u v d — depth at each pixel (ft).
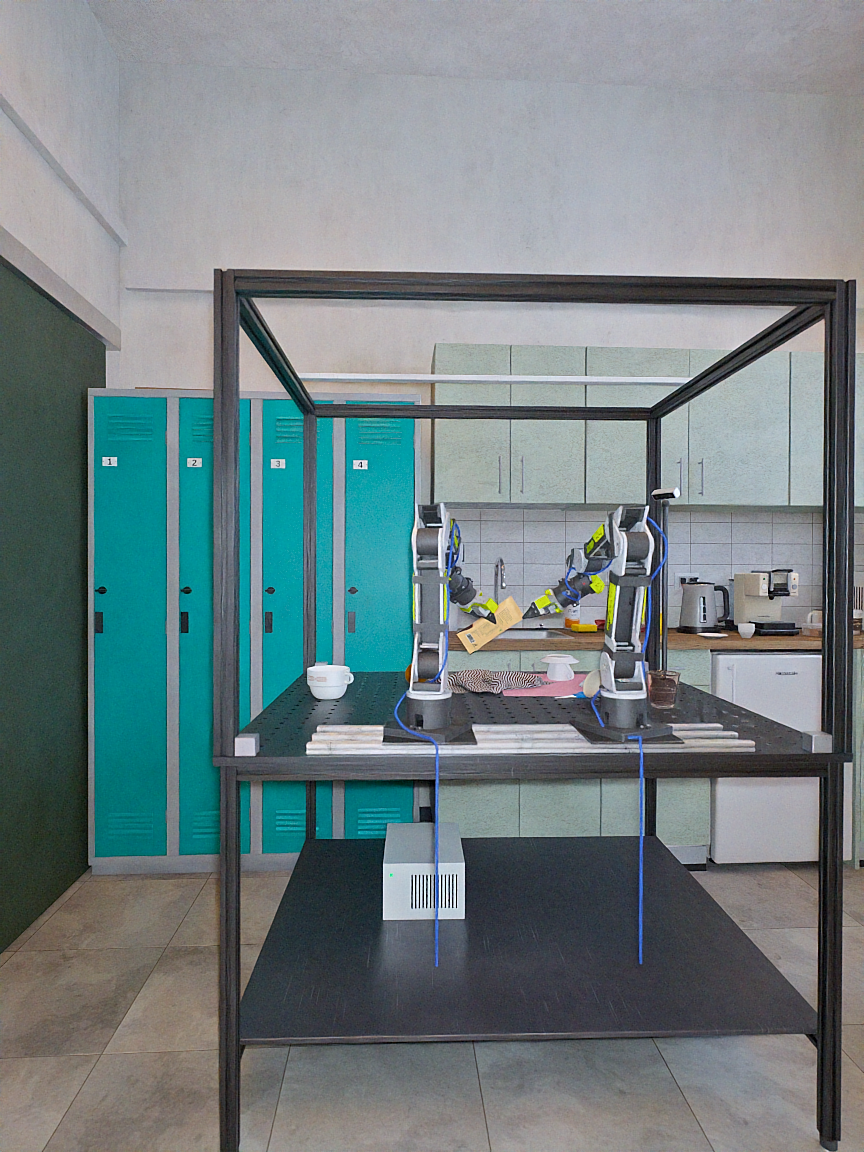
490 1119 4.570
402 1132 4.462
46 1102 4.704
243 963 6.370
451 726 4.405
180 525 8.124
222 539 4.163
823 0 8.567
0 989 5.965
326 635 8.242
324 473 8.223
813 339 10.286
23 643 6.836
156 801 8.136
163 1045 5.271
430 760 4.184
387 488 8.271
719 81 9.991
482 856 7.060
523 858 7.014
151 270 9.679
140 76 9.646
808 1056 5.173
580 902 6.088
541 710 5.550
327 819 8.263
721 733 4.516
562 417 7.564
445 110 9.914
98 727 8.087
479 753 4.243
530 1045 5.283
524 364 8.919
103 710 8.089
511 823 8.140
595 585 5.181
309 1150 4.322
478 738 4.473
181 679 8.141
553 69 9.762
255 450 8.170
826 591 4.343
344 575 8.251
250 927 7.011
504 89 9.965
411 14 8.803
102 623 8.004
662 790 8.250
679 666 8.249
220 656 4.141
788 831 8.311
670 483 9.053
